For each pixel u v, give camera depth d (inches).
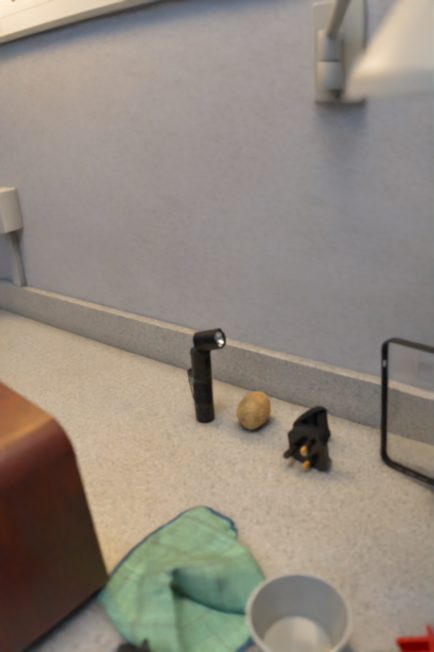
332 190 22.89
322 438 22.03
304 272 25.46
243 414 25.40
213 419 27.04
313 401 27.20
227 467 23.52
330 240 23.94
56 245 36.83
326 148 22.26
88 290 36.50
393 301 23.17
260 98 23.15
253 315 28.44
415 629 15.09
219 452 24.59
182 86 25.38
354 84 7.95
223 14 22.46
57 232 36.18
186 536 18.98
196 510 20.25
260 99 23.17
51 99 31.44
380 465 22.82
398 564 17.59
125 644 13.67
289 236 25.18
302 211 24.22
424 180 20.24
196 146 26.35
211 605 16.40
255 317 28.41
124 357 34.33
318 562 18.05
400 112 19.72
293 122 22.68
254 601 14.53
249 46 22.39
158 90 26.34
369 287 23.64
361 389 25.10
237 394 29.35
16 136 35.01
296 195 24.08
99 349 35.63
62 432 14.23
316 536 19.25
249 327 28.94
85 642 15.41
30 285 41.03
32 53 30.89
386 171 21.06
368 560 17.91
